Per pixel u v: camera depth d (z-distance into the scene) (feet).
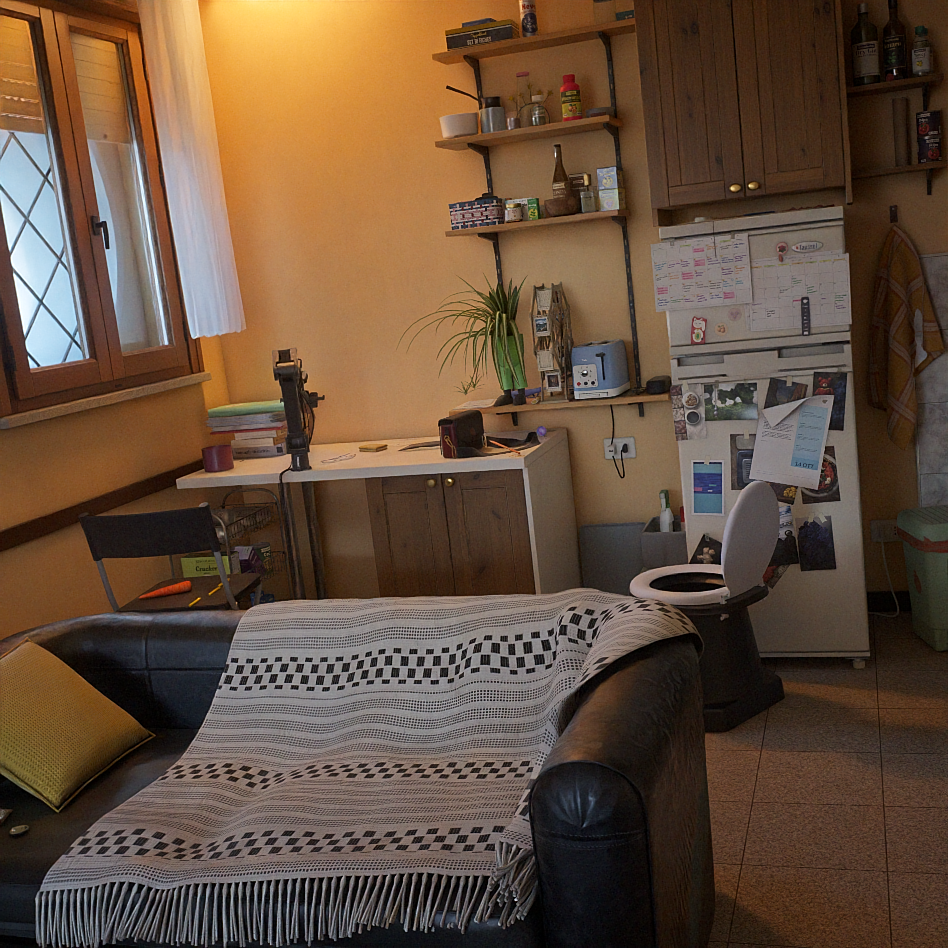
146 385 14.193
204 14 15.260
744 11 12.238
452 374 15.202
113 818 7.353
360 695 8.346
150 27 14.788
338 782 7.512
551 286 13.719
